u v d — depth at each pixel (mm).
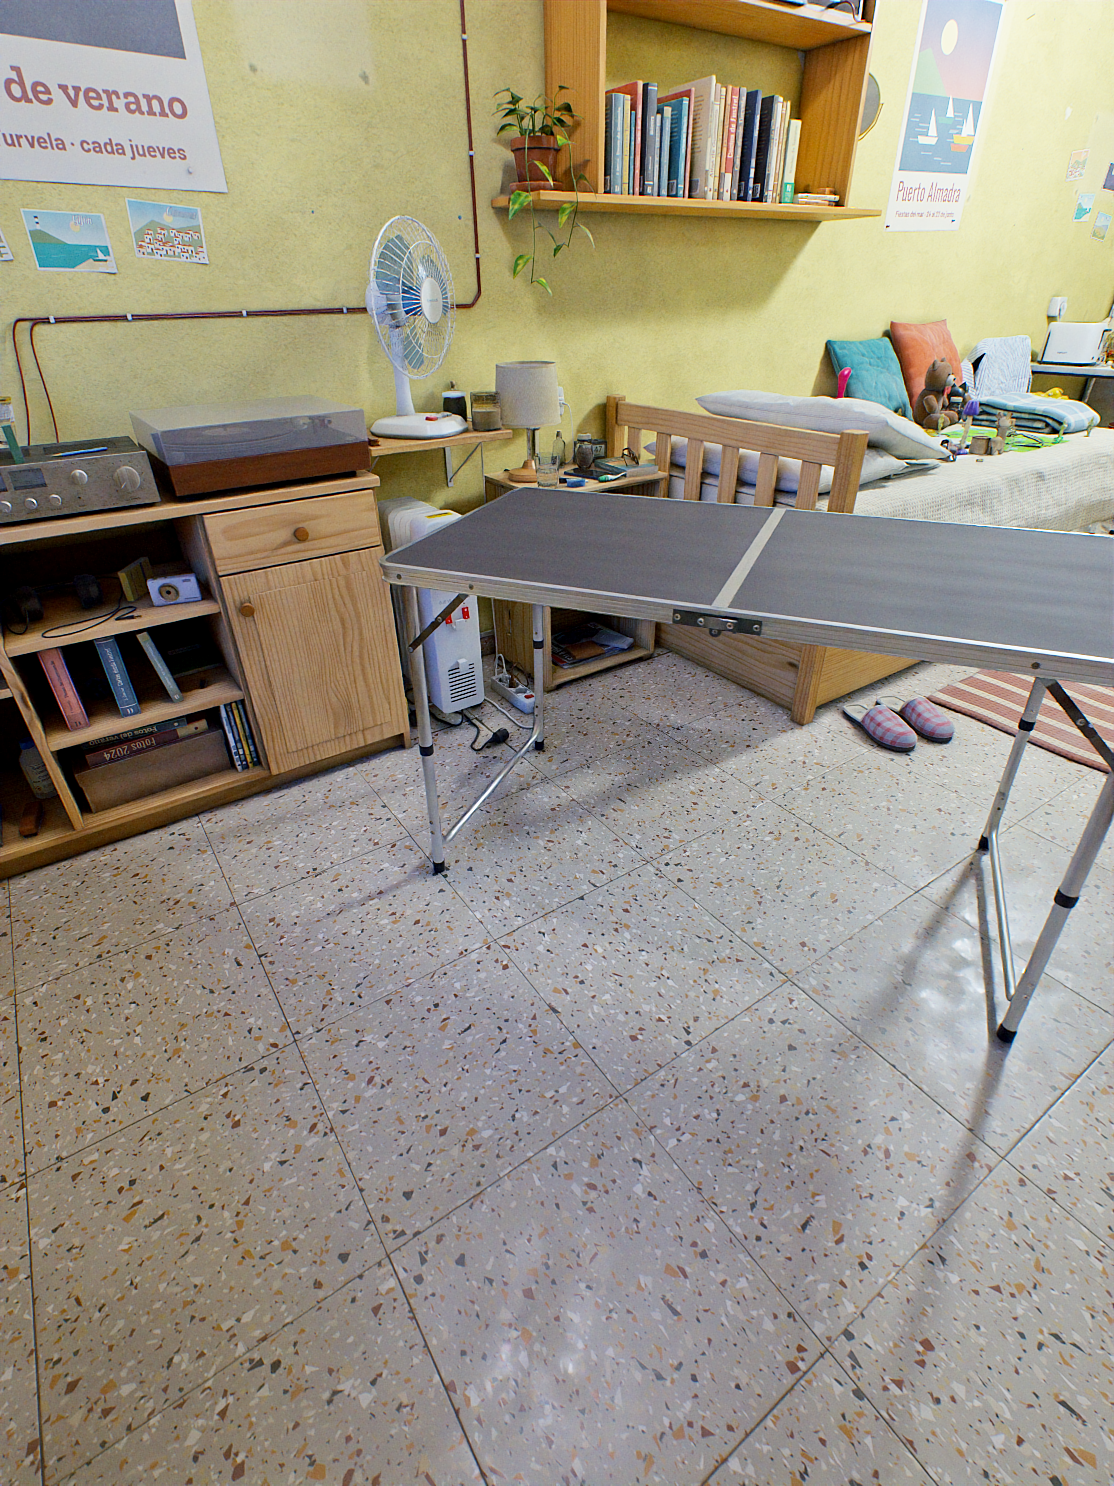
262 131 1624
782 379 2822
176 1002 1337
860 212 2378
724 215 2307
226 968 1403
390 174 1797
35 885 1610
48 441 1645
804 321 2759
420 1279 957
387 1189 1053
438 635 1934
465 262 1984
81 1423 840
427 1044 1255
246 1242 998
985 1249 976
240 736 1801
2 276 1490
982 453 2449
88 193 1509
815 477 1853
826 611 1036
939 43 2559
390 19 1668
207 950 1442
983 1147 1090
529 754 2028
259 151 1636
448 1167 1078
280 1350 895
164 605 1611
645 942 1441
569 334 2244
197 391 1764
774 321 2677
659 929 1470
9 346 1541
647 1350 889
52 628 1501
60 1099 1180
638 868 1625
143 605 1613
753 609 1046
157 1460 813
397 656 1900
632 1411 841
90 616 1563
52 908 1549
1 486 1332
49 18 1377
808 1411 839
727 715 2193
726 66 2162
